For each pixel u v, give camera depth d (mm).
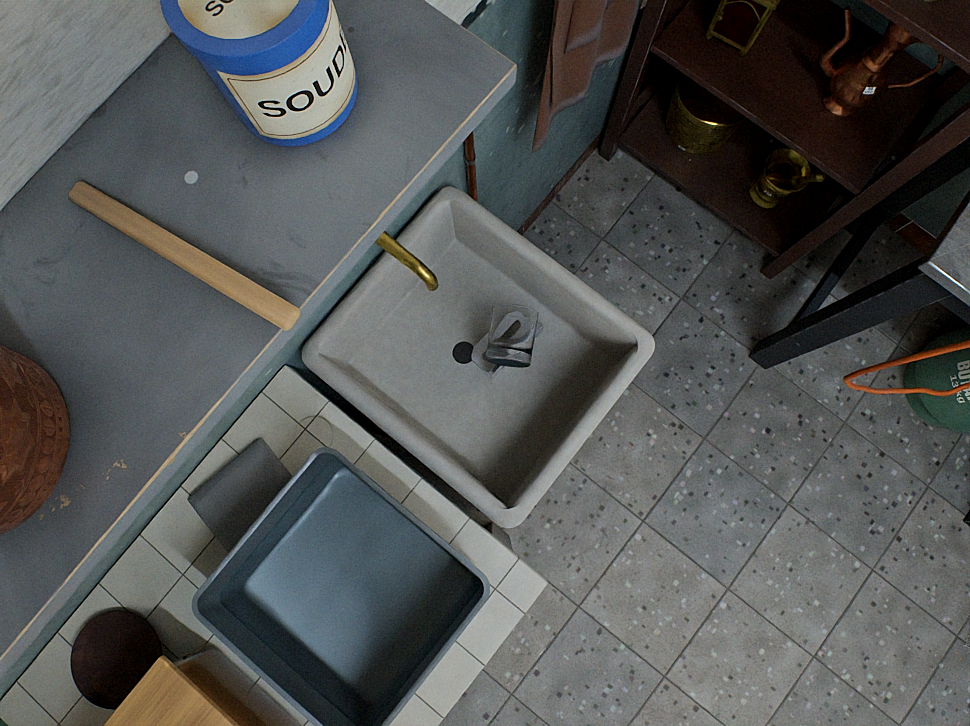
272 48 335
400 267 1084
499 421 1170
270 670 829
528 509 980
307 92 384
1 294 418
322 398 1029
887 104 1384
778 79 1396
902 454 1792
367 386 1183
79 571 391
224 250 422
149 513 981
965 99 1408
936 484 1776
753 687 1687
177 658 961
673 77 1851
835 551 1747
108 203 414
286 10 338
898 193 1648
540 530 1766
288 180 430
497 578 978
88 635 965
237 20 337
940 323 1857
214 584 851
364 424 1553
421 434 1159
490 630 964
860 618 1715
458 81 442
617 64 1531
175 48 449
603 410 1003
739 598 1731
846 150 1365
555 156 1624
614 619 1722
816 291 1716
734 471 1788
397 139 434
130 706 817
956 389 1444
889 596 1724
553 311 1199
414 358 1192
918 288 1108
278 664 854
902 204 1669
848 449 1796
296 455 1013
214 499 987
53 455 379
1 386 338
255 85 363
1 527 366
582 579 1742
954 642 1701
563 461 989
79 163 434
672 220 1921
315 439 1018
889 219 1748
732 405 1821
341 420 1022
